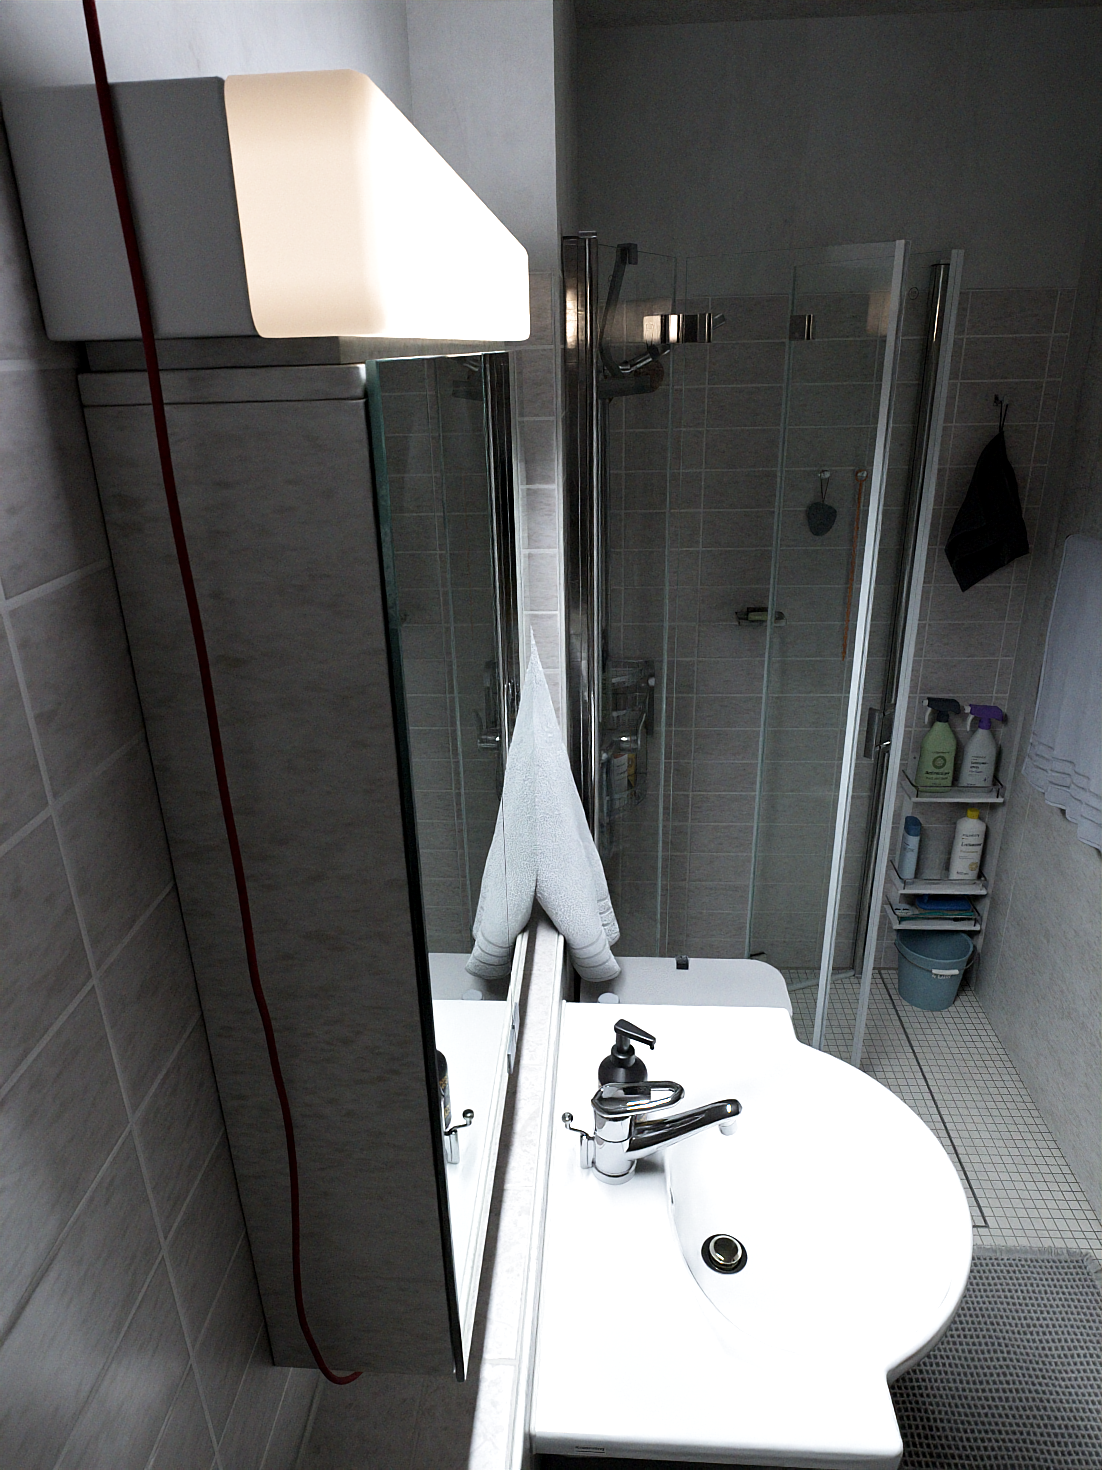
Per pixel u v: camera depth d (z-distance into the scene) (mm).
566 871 1484
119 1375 514
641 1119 1208
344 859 566
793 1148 1335
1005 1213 2077
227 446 477
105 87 398
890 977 2861
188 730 540
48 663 450
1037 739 2209
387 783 544
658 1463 1054
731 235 2172
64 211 422
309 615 509
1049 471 2306
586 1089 1306
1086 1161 2107
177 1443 583
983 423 2287
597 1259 1062
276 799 553
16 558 425
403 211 467
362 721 530
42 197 420
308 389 464
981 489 2288
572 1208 1126
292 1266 705
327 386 463
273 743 540
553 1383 934
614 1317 997
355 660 517
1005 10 1974
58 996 458
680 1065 1351
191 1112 605
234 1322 674
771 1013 1444
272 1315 728
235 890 580
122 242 425
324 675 521
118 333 440
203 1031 623
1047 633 2146
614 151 2124
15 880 425
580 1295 1021
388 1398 860
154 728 541
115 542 501
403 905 575
